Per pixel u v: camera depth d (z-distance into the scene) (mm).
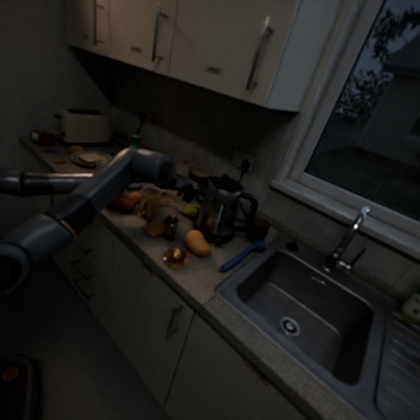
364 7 809
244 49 698
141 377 1146
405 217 888
